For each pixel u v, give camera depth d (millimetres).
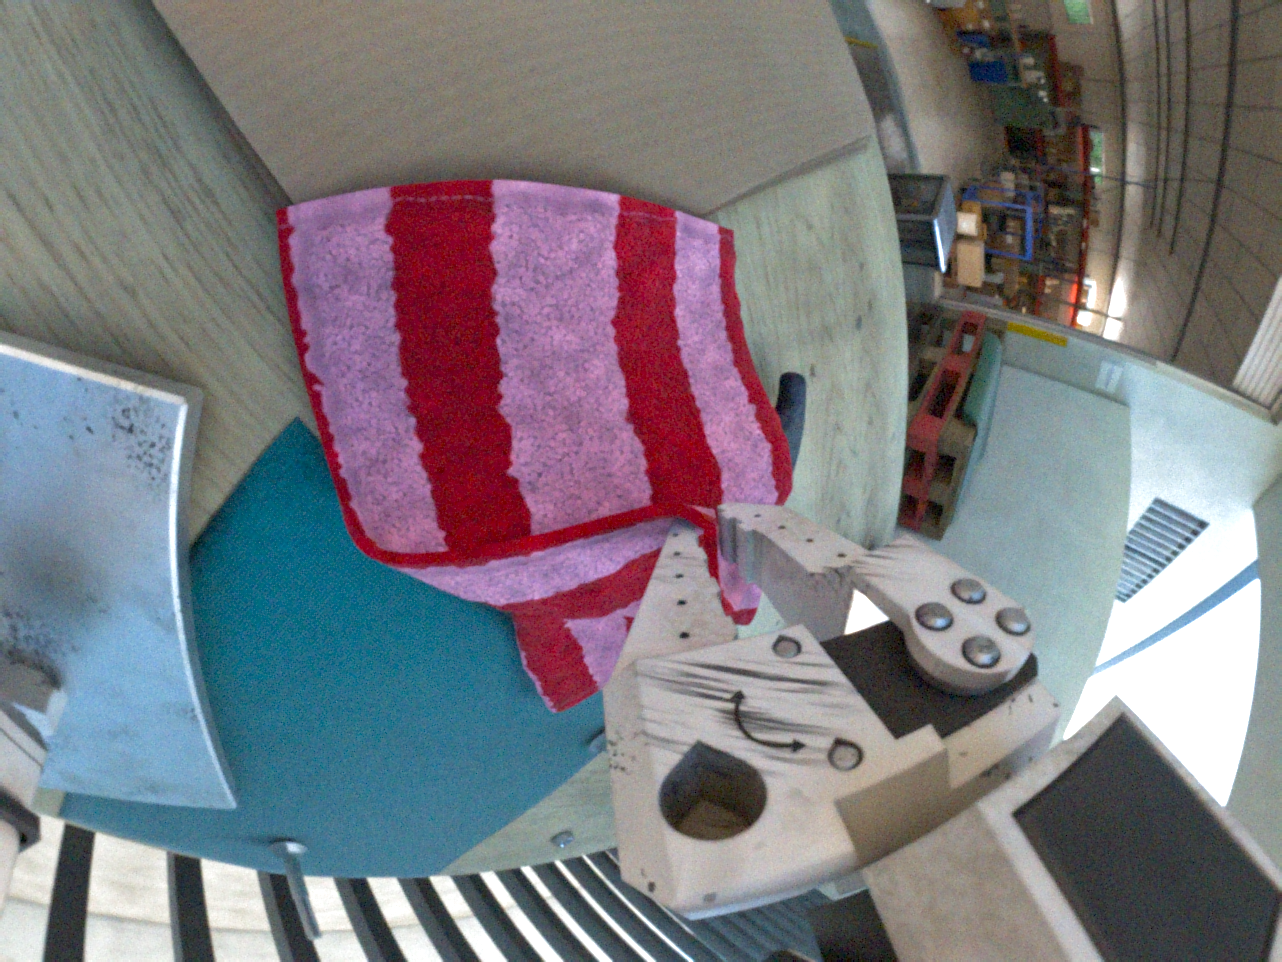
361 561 109
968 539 1821
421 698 140
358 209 63
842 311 236
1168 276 2634
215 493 73
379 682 125
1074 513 1522
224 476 74
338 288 71
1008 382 2307
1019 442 1990
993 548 1709
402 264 76
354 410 90
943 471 1641
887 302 281
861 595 66
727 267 139
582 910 429
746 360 149
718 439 133
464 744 166
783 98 125
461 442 103
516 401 105
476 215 78
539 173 90
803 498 290
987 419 1755
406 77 54
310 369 79
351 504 95
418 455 101
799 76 124
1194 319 1967
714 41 93
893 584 58
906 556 63
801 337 214
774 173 141
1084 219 5484
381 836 148
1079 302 7499
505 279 90
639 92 91
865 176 205
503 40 60
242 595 83
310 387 81
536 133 83
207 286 55
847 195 198
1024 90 2889
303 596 98
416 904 267
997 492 1888
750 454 138
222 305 60
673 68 92
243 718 87
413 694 137
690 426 130
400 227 71
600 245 101
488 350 95
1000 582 1578
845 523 384
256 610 87
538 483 110
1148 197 2685
